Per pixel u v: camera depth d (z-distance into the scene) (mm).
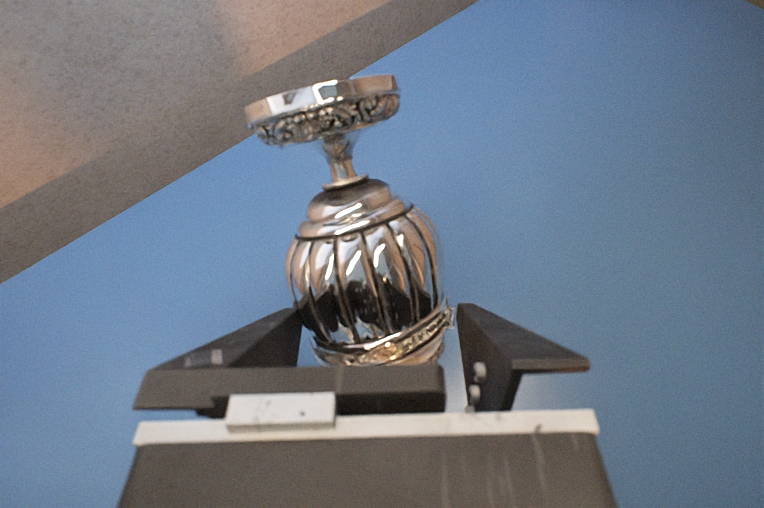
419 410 114
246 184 435
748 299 387
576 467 100
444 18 682
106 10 385
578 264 401
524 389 349
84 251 398
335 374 110
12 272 481
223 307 376
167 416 335
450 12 682
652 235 416
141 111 462
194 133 520
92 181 475
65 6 364
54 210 468
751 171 453
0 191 421
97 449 324
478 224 418
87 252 398
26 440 326
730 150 465
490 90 500
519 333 148
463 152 458
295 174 442
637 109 490
